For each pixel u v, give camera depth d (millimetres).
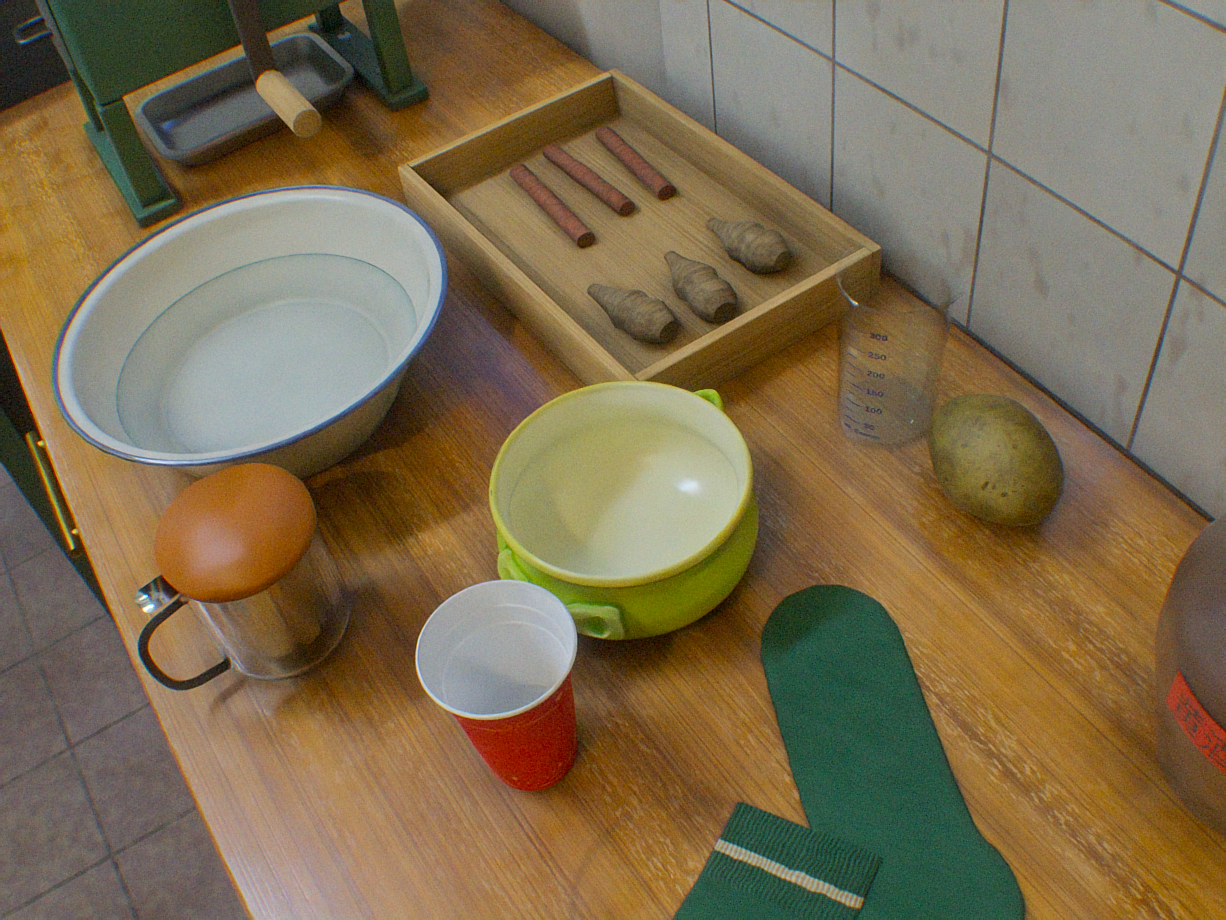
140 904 1475
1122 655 658
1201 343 653
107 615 1801
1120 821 593
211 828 648
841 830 608
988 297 805
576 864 615
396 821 641
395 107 1117
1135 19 581
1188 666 510
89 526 811
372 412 782
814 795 623
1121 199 654
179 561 641
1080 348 748
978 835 597
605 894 602
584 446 768
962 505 711
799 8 825
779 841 608
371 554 768
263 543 643
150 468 842
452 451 820
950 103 741
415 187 962
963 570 710
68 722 1675
